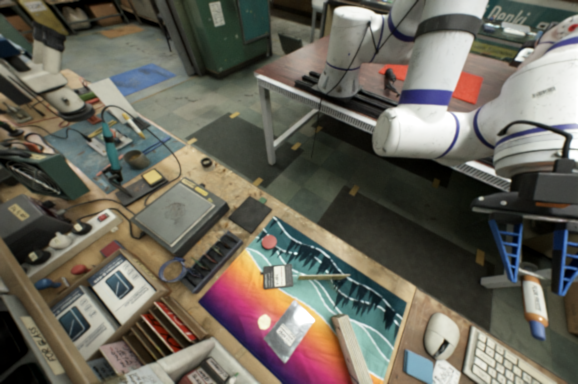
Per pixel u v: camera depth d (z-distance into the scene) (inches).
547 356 41.04
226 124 80.04
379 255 51.57
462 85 42.26
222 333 17.38
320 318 18.38
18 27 109.40
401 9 24.02
